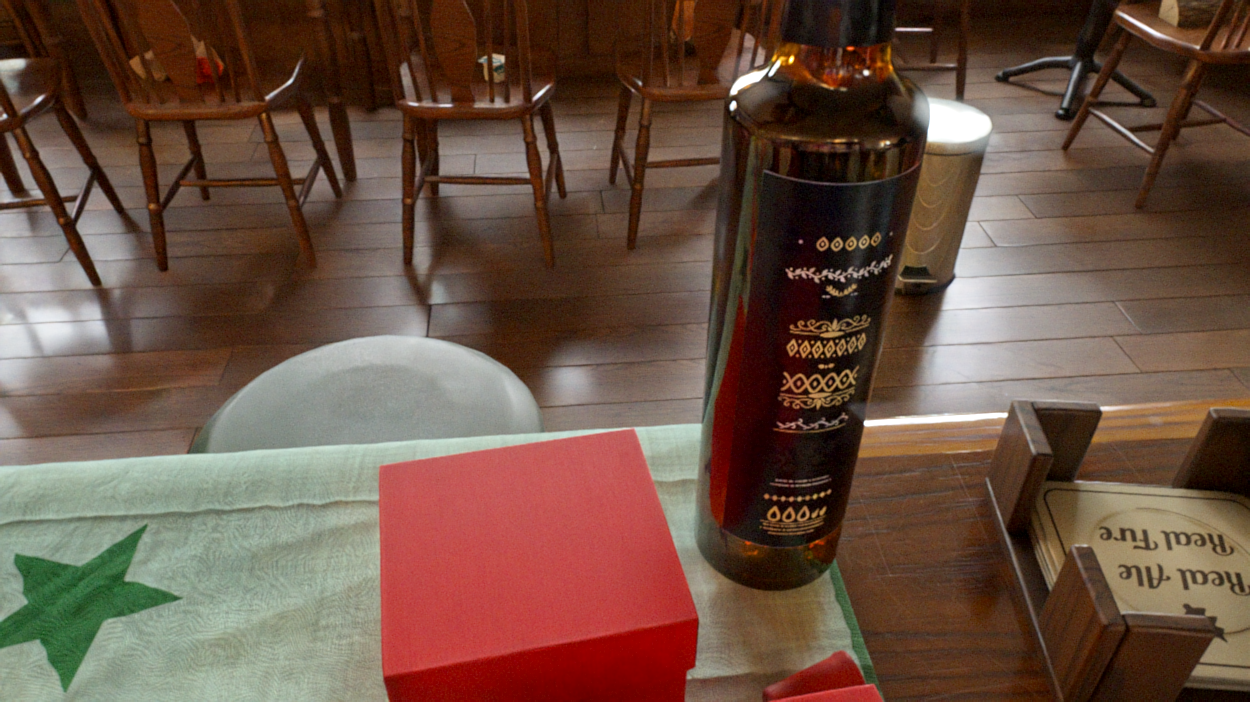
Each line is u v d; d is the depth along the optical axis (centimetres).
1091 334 224.6
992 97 334.4
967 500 43.0
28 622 37.7
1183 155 298.3
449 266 247.7
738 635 37.1
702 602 38.4
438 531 33.5
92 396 206.3
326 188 281.1
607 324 227.5
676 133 311.7
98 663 36.2
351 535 41.1
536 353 218.5
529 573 32.0
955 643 37.0
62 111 244.6
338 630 37.3
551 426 198.8
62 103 243.8
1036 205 273.5
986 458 45.2
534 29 338.9
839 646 36.7
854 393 32.4
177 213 269.0
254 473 43.9
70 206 271.8
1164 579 37.4
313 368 93.5
